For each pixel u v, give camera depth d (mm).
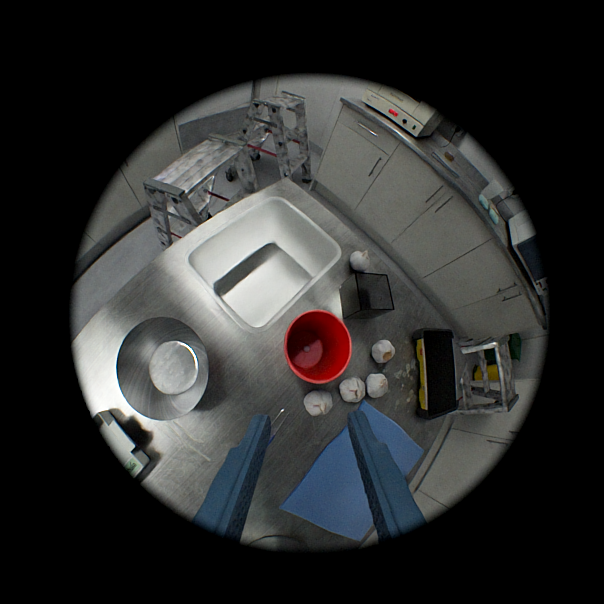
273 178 1589
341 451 315
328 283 407
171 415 223
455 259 1201
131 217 1034
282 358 339
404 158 937
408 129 828
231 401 295
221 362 307
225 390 297
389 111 800
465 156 991
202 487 234
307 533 249
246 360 320
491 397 889
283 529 243
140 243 1095
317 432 318
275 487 269
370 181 1221
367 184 1255
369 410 351
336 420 334
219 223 374
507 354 785
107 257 989
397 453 342
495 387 1122
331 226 455
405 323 439
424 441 371
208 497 50
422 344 396
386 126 816
